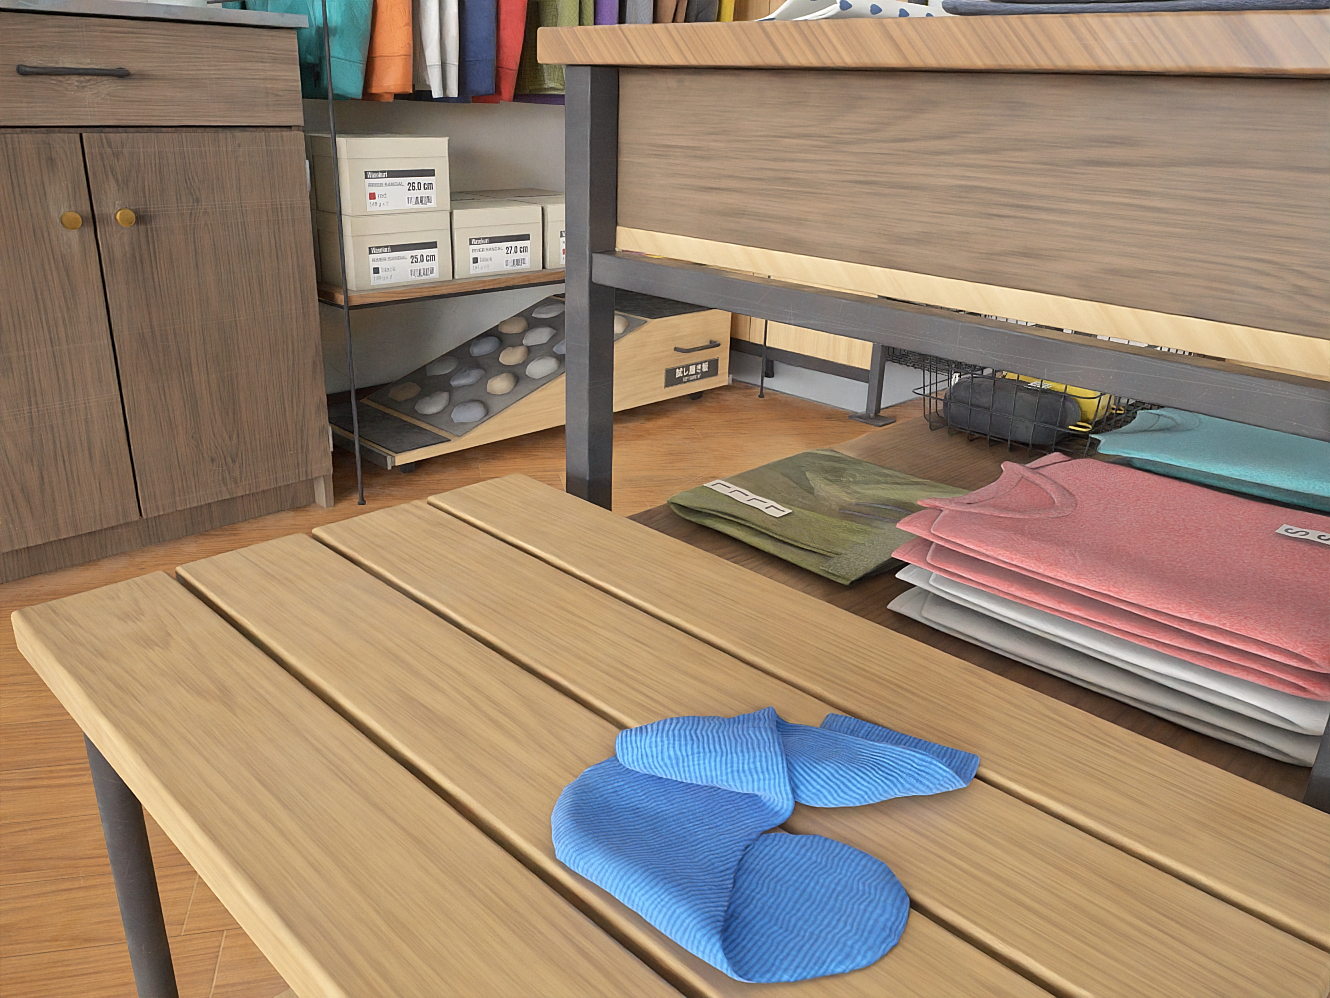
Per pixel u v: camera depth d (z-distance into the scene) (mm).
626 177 810
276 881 419
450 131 2480
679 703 553
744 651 609
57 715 1294
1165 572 667
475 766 496
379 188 1874
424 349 2598
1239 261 519
